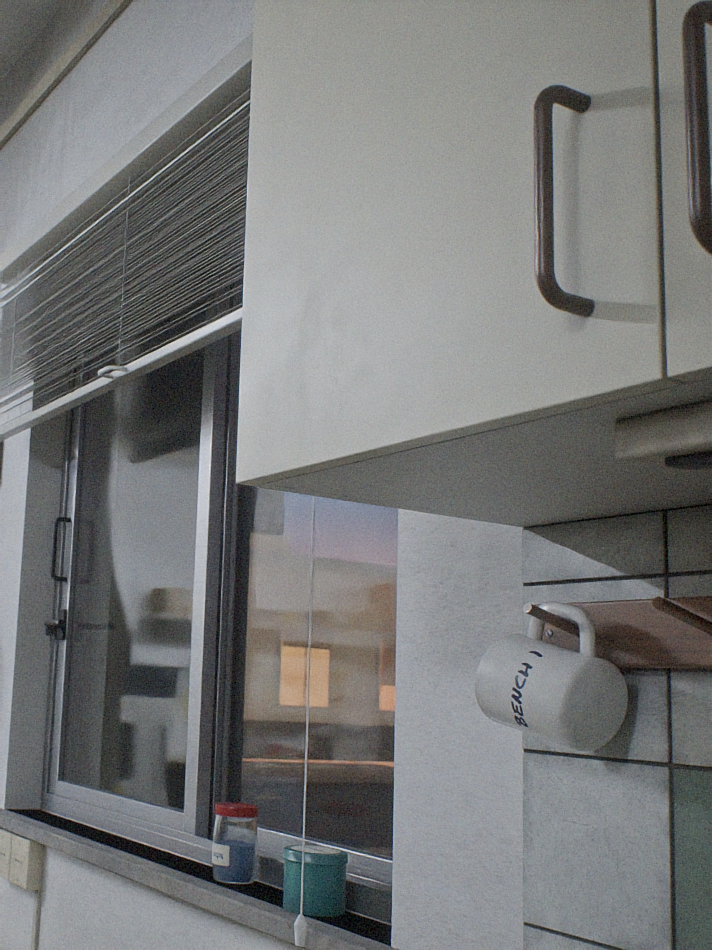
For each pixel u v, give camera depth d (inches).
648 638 34.33
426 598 44.98
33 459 87.24
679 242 21.48
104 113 81.66
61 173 88.12
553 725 33.89
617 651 35.28
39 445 87.62
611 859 35.36
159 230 64.21
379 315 29.53
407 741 44.96
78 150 85.43
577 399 23.28
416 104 29.21
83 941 68.53
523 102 25.71
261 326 34.73
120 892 65.04
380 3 31.17
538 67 25.41
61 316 76.23
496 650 36.44
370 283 30.05
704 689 33.21
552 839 37.52
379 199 30.14
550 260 22.70
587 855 36.19
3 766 83.89
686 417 23.00
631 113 22.88
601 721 34.21
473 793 41.44
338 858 49.99
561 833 37.22
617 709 34.46
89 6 87.06
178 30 72.14
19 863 75.97
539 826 38.08
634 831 34.75
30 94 95.39
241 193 57.29
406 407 28.10
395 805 45.13
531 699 34.51
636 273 22.30
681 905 33.02
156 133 64.39
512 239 25.50
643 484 31.57
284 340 33.47
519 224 25.36
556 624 35.68
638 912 34.26
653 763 34.60
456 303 26.92
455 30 28.16
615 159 23.11
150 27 76.16
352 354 30.38
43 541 86.79
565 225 24.12
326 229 32.21
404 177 29.29
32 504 86.74
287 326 33.42
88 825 76.13
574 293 23.67
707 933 32.17
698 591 33.79
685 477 30.31
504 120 26.20
